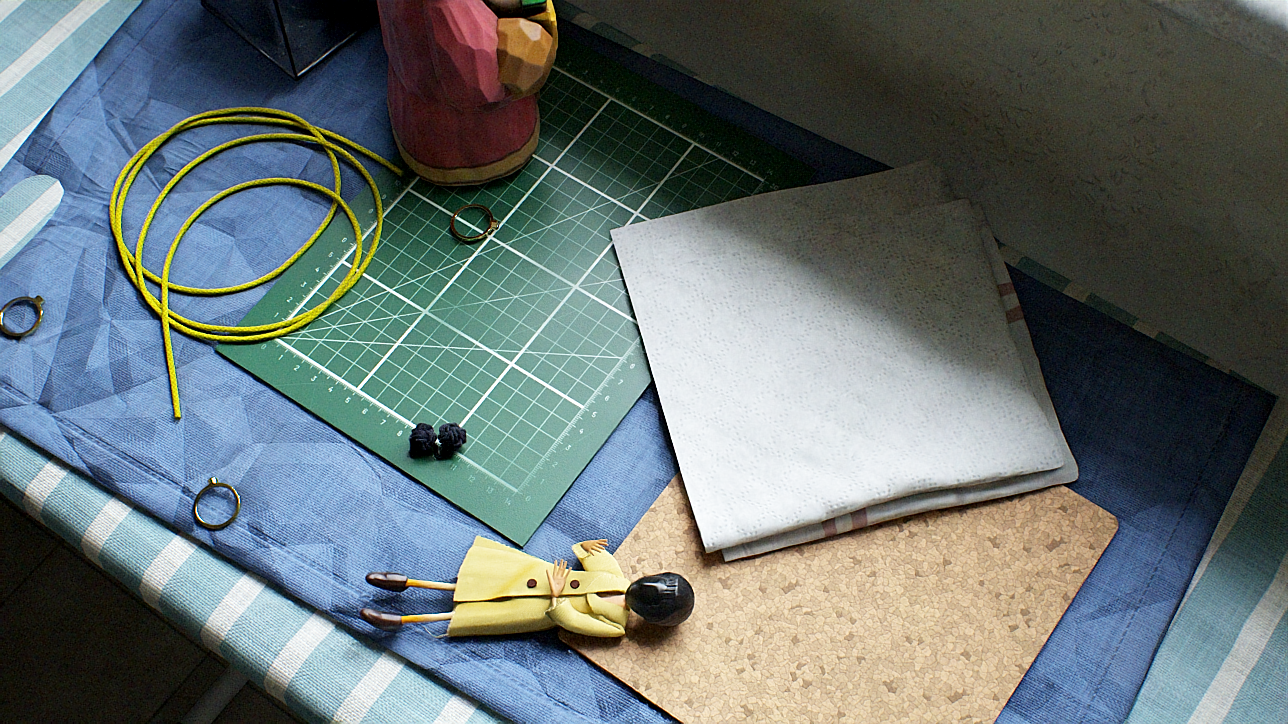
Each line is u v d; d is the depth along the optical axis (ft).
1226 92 2.423
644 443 2.558
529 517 2.493
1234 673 2.386
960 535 2.469
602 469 2.537
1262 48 2.141
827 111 3.040
